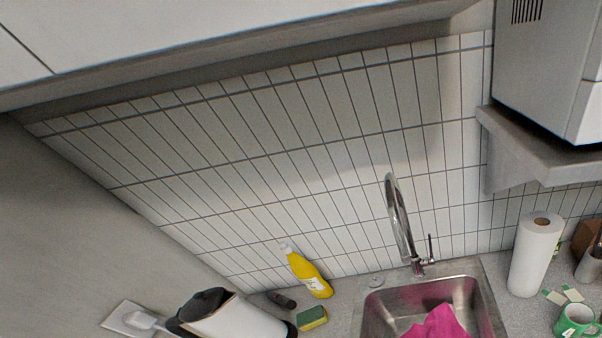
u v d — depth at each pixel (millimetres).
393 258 771
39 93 235
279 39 234
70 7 156
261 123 426
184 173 475
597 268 611
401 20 274
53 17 158
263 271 737
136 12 162
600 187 635
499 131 344
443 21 353
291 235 642
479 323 779
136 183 476
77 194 433
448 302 850
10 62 172
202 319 454
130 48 176
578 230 711
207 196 521
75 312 411
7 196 355
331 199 572
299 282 803
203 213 552
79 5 156
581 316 541
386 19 239
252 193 531
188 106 390
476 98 438
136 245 516
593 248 576
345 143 474
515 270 599
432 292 794
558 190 630
